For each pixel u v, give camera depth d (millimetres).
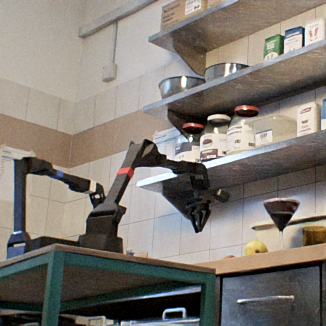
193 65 3786
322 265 2138
